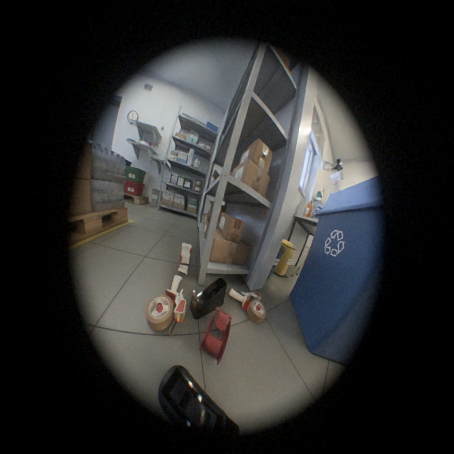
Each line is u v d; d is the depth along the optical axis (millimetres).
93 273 182
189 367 161
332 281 269
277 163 495
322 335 215
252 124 414
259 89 388
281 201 452
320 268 375
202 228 1083
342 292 202
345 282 202
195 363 175
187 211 1833
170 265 500
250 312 381
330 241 343
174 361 158
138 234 592
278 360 219
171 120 1288
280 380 160
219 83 974
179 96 1135
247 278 609
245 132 496
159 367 130
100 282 184
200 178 1998
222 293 381
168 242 714
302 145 366
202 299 375
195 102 1306
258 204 641
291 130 367
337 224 309
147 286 311
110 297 179
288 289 720
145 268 381
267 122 347
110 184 957
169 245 682
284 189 437
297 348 258
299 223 1096
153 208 1485
